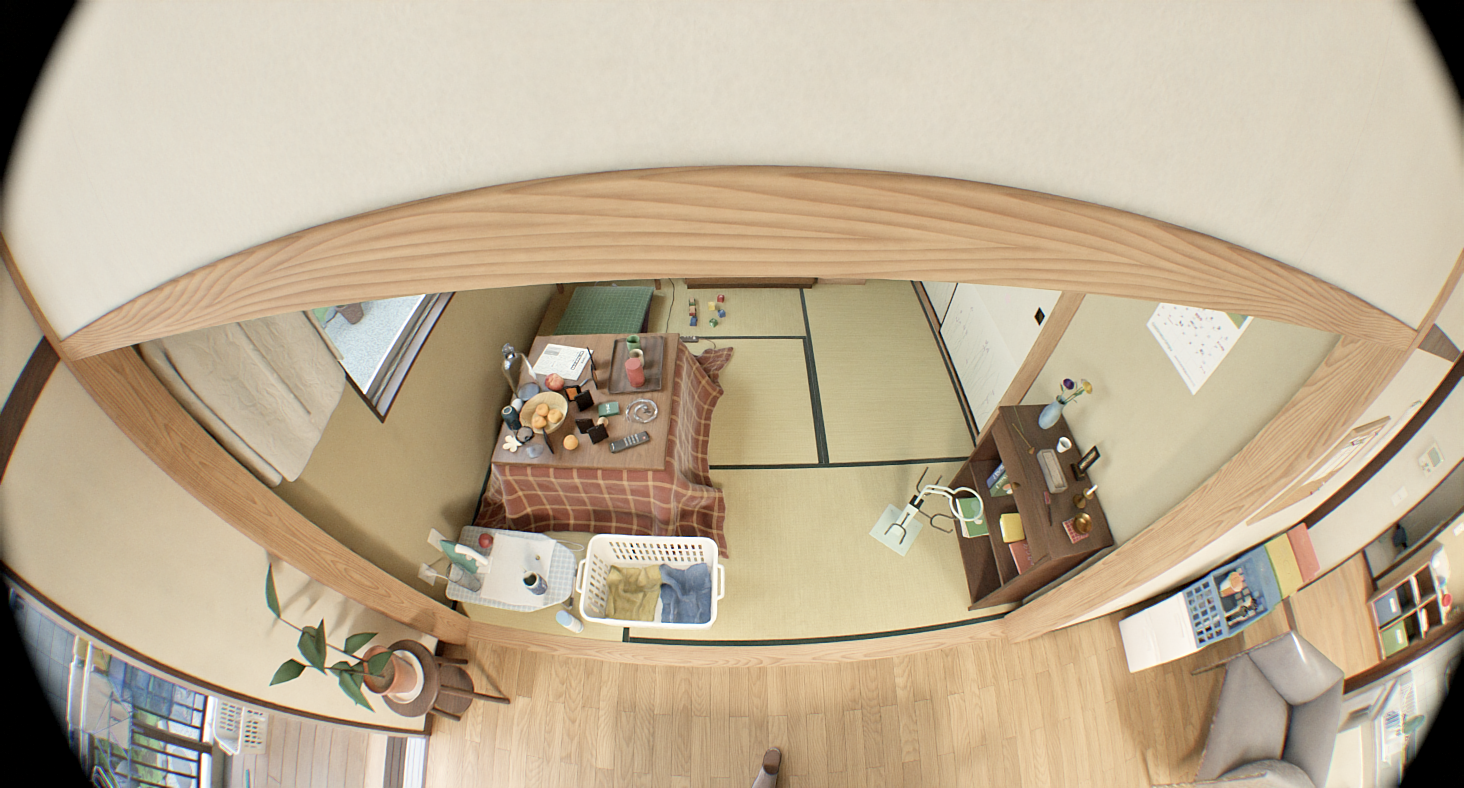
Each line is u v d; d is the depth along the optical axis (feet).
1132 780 3.444
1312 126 0.299
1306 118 0.296
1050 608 4.581
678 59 0.422
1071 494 4.456
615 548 6.048
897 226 0.560
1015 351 6.536
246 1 0.212
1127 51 0.350
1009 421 5.176
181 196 0.382
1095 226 0.533
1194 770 3.116
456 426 6.412
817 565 6.382
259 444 2.493
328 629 3.141
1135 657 4.648
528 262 0.591
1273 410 2.060
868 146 0.503
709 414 8.112
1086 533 3.928
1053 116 0.443
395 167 0.476
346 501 3.858
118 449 1.080
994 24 0.368
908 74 0.429
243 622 2.046
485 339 7.371
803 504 7.051
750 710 5.004
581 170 0.519
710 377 8.671
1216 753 2.539
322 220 0.513
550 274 0.609
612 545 6.550
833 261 0.605
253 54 0.277
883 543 6.578
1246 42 0.264
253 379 2.483
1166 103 0.387
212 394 1.987
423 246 0.552
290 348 2.950
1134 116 0.416
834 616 5.863
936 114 0.464
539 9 0.360
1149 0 0.287
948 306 9.018
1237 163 0.417
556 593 5.379
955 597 5.935
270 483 2.608
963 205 0.530
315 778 3.156
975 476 6.044
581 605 5.151
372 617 3.910
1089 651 5.057
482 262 0.584
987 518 5.600
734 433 7.941
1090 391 4.347
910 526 6.731
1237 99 0.338
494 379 7.714
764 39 0.407
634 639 5.619
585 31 0.387
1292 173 0.386
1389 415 1.391
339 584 3.184
